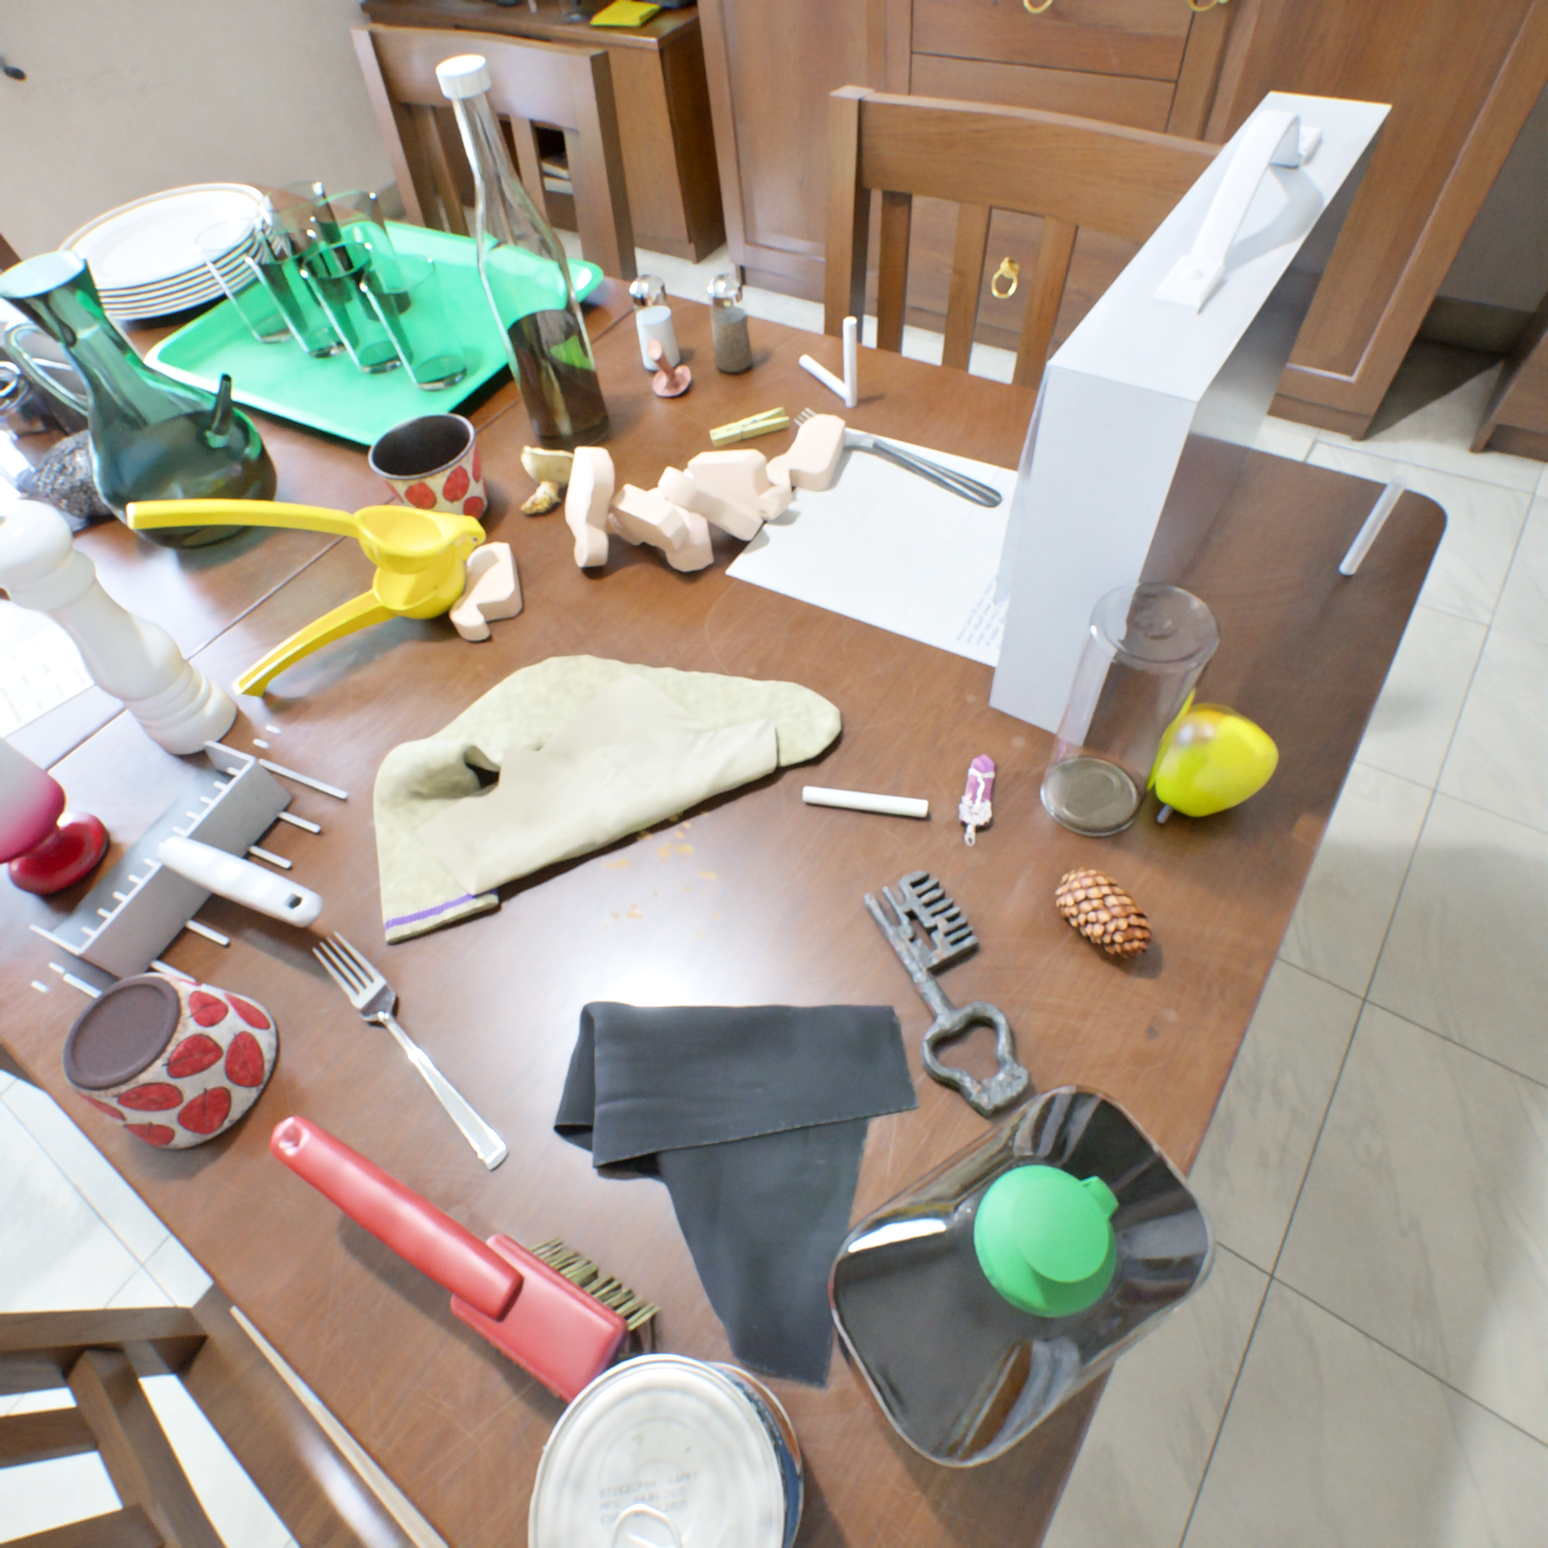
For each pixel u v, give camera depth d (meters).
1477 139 1.415
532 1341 0.376
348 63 2.682
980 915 0.529
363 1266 0.456
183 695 0.642
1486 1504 0.912
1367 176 1.527
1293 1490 0.935
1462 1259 1.033
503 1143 0.483
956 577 0.692
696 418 0.850
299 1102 0.508
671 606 0.707
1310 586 0.649
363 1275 0.453
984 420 0.801
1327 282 1.670
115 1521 0.537
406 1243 0.394
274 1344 0.440
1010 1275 0.203
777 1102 0.476
